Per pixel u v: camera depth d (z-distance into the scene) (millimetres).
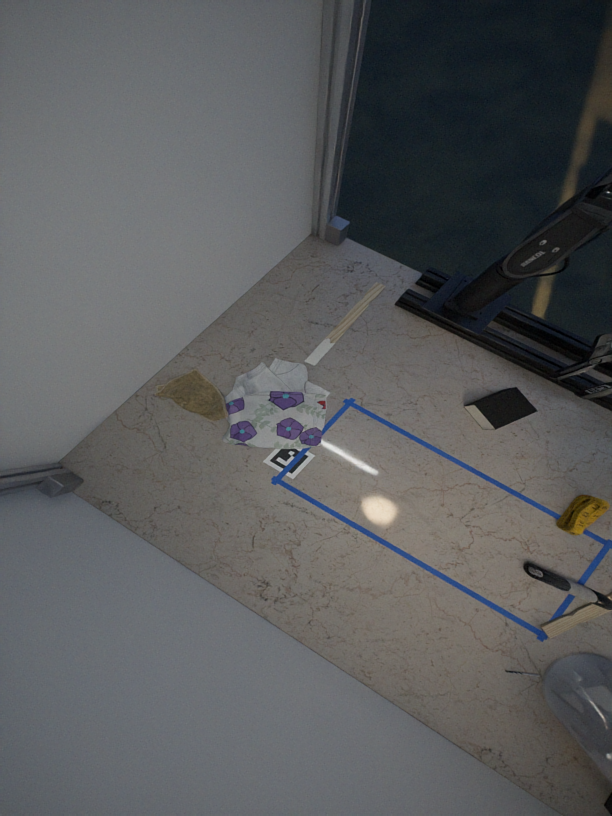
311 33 213
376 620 341
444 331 411
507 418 359
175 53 163
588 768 310
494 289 316
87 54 138
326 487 371
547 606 341
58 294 214
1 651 185
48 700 175
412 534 359
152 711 197
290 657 308
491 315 375
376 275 430
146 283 270
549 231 226
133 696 200
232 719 219
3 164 144
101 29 136
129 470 379
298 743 229
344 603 345
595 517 345
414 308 405
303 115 264
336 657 334
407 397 393
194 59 171
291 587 349
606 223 203
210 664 252
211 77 185
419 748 286
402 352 405
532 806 292
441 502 366
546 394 391
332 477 374
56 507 333
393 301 421
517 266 269
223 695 233
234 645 284
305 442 378
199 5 155
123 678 207
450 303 374
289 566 354
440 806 242
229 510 368
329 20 209
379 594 346
